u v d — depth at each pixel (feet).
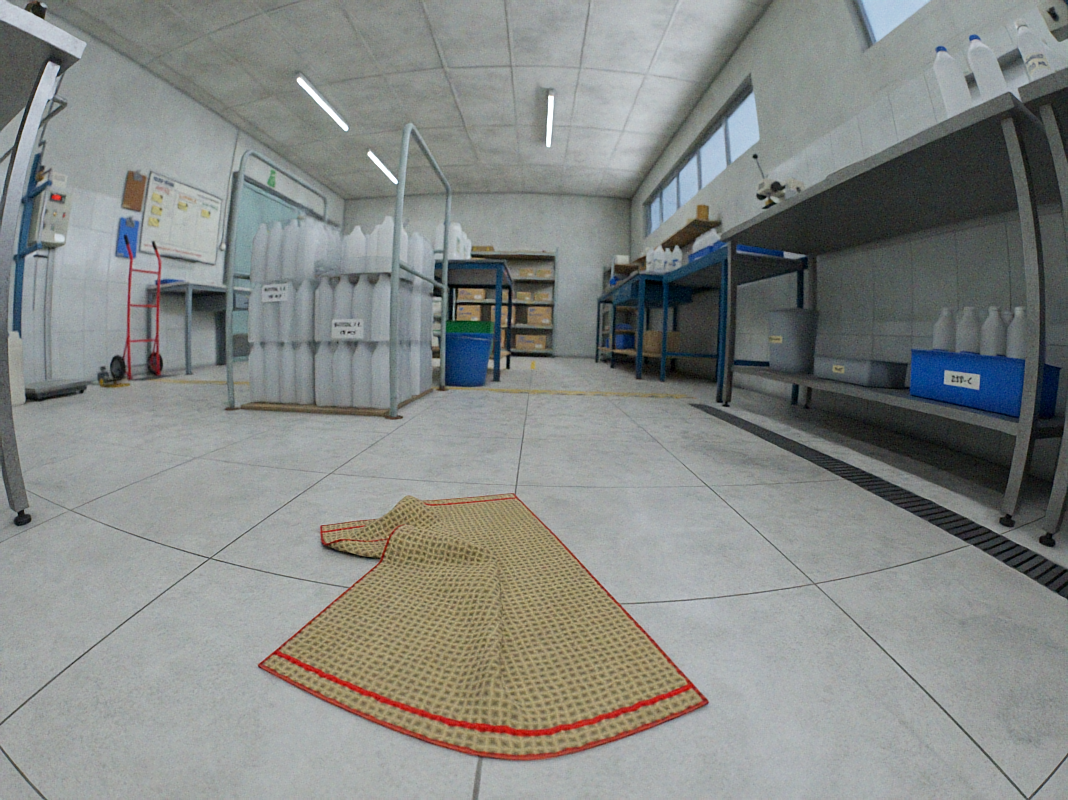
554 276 22.300
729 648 1.144
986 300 2.901
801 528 1.998
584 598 1.471
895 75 3.470
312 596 1.344
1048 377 1.694
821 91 5.291
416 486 2.627
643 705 0.929
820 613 1.246
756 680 0.977
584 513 2.310
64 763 0.277
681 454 3.582
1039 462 2.155
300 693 0.871
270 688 0.857
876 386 3.609
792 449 3.735
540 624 1.310
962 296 3.273
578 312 22.613
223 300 10.946
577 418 5.173
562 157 16.822
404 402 5.652
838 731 0.703
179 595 1.134
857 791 0.497
